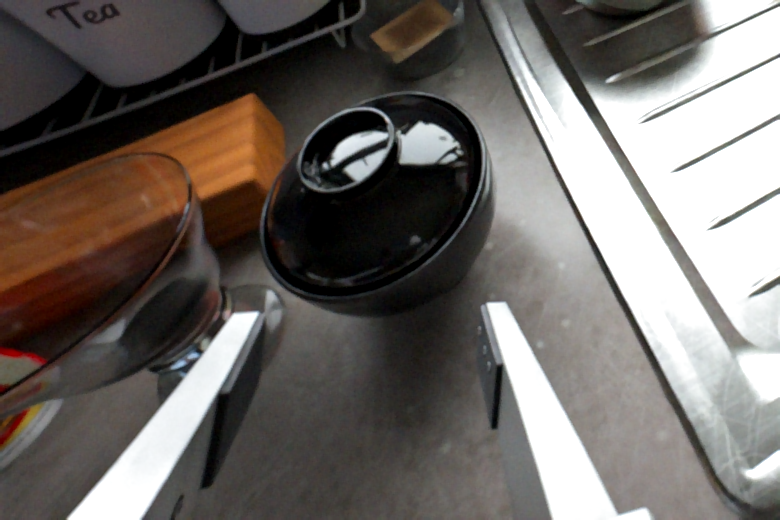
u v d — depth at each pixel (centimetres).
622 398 24.8
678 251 30.3
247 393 13.2
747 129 36.1
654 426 23.8
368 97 41.5
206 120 35.0
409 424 24.6
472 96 40.6
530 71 41.5
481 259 30.9
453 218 24.2
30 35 37.8
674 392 24.5
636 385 25.2
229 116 35.1
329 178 23.9
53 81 38.7
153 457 9.9
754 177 33.7
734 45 42.3
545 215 32.8
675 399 24.3
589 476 10.4
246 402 13.3
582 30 45.3
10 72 36.6
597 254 30.3
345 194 22.7
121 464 9.7
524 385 13.1
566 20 46.4
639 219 31.7
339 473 23.4
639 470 22.6
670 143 36.3
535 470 10.7
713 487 21.8
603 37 44.2
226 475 23.8
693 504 21.5
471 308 28.7
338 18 49.4
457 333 27.8
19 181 38.4
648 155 35.8
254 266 31.4
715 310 27.7
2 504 24.7
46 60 38.4
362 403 25.4
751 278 29.0
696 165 34.8
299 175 23.3
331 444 24.2
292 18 42.5
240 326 13.7
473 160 26.6
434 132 26.5
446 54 44.3
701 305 27.6
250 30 42.4
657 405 24.5
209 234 31.6
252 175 31.4
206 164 32.2
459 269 24.8
